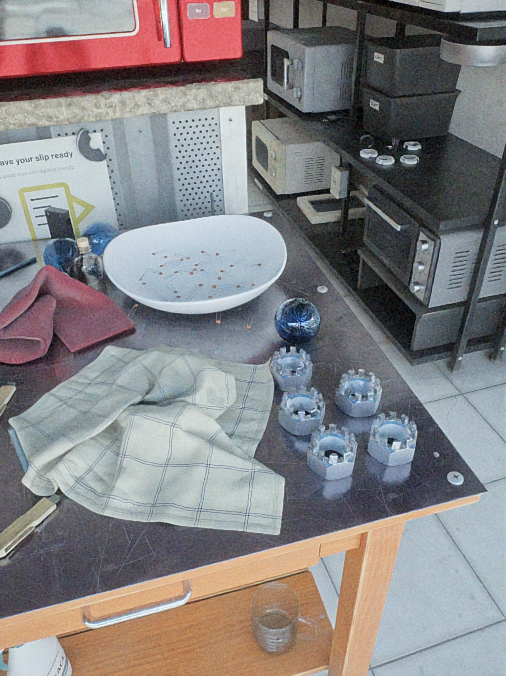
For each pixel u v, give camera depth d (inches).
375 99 78.13
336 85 88.23
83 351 28.73
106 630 37.97
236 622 38.26
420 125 78.31
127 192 40.89
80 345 28.65
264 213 41.69
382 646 44.85
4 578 18.76
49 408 25.29
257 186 123.64
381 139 79.40
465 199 62.24
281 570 24.70
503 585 48.75
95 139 37.50
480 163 71.32
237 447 22.79
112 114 35.47
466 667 43.43
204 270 34.56
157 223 43.87
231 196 42.77
